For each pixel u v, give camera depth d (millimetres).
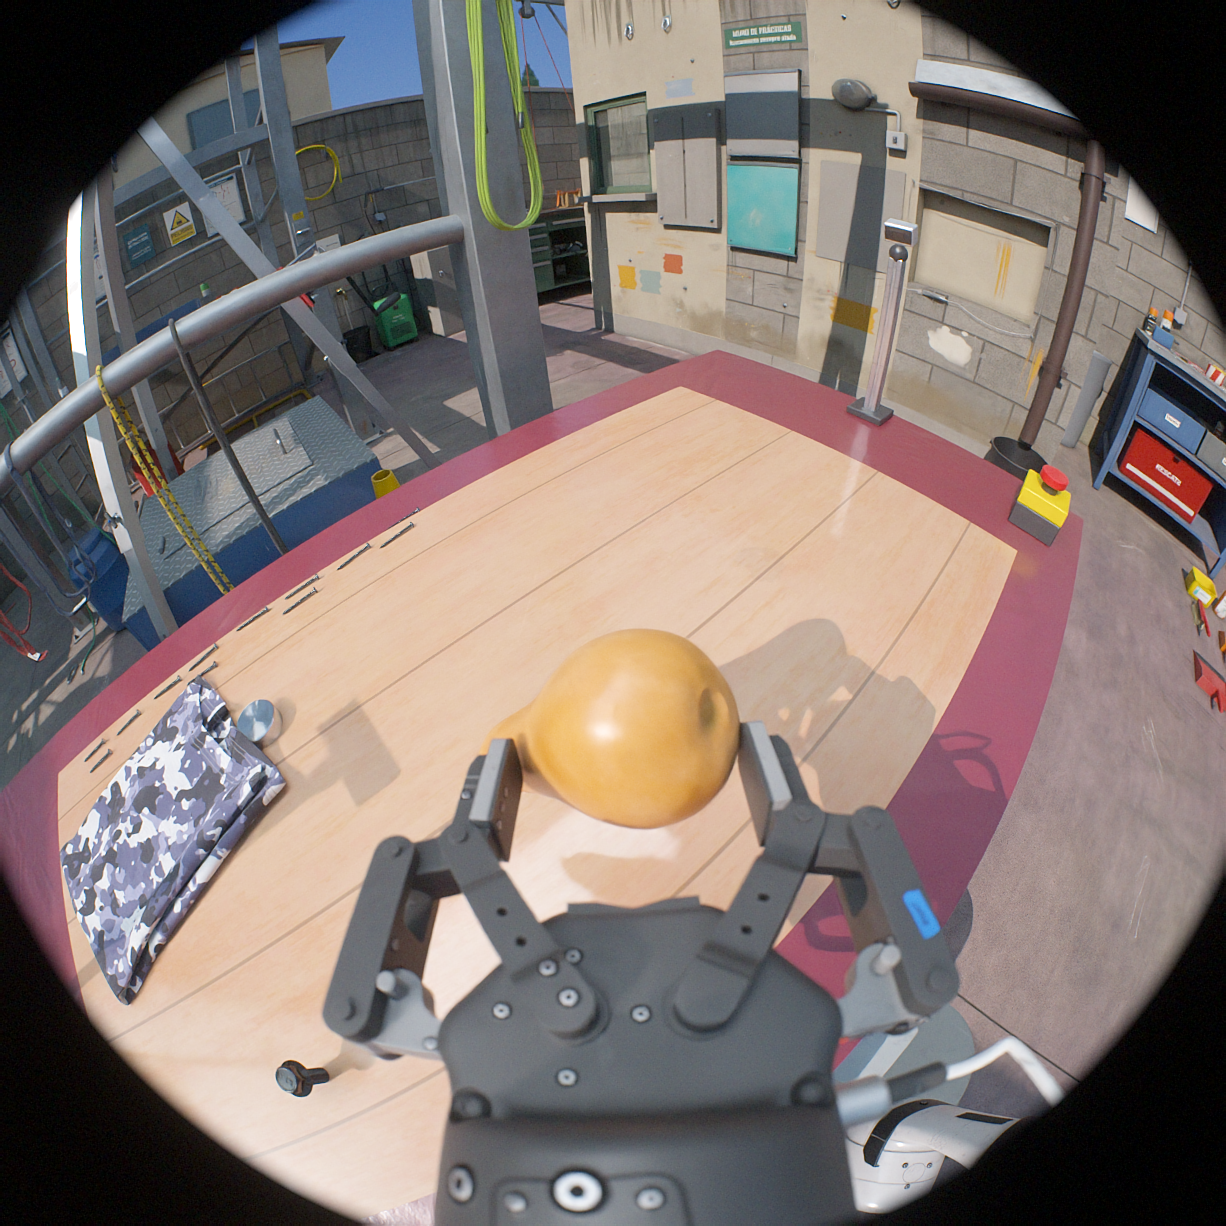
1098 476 1664
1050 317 1121
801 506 504
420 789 318
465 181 504
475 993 78
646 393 724
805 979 76
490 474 586
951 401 1688
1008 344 1333
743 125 1489
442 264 3082
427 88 409
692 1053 65
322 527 1096
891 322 537
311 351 2520
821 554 452
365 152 2444
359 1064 181
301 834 291
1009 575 419
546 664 387
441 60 355
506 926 88
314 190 2408
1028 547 446
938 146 1011
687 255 2283
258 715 346
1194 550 1362
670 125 1713
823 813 114
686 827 292
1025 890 710
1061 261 949
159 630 804
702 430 626
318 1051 182
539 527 505
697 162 1788
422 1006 79
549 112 3065
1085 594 1259
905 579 422
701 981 72
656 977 81
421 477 604
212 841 262
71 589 1416
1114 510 1591
